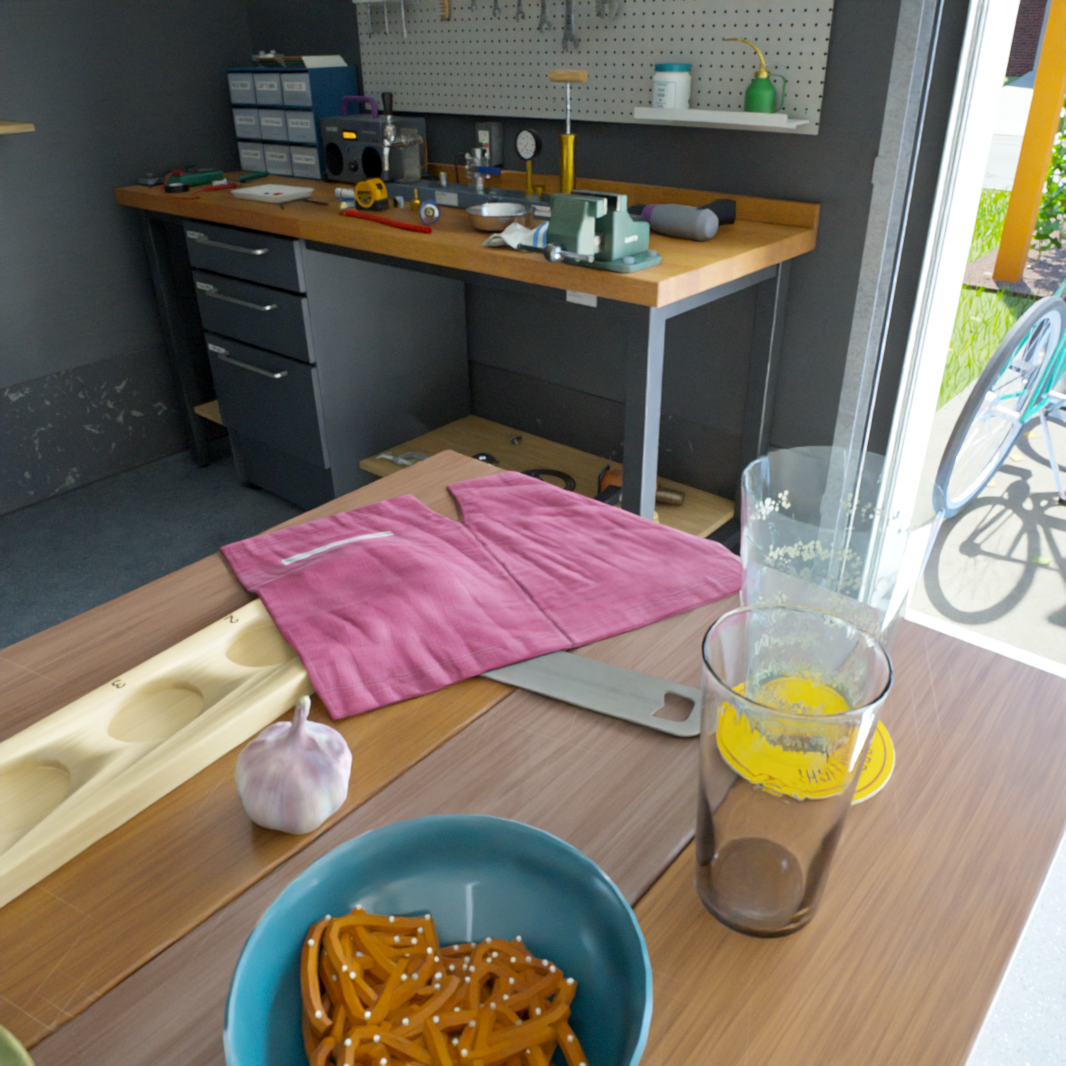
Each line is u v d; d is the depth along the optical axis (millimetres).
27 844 389
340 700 492
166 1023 335
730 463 2234
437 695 505
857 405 1801
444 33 2270
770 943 364
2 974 353
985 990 343
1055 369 2661
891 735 471
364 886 350
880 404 1920
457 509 703
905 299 1798
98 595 2293
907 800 431
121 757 438
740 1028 332
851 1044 325
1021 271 5147
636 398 1633
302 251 2122
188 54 2680
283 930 323
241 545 653
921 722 479
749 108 1749
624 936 315
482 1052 291
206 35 2702
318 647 511
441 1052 290
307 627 529
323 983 320
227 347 2489
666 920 374
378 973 321
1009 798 430
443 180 2159
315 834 418
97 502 2759
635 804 432
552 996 330
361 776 450
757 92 1726
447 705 497
